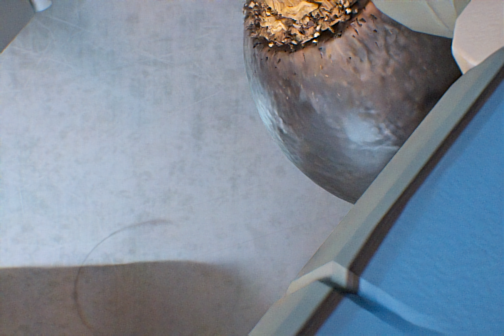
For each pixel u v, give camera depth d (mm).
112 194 409
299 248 429
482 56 92
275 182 414
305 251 429
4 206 406
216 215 418
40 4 366
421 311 74
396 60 306
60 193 406
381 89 308
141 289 429
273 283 434
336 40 307
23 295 424
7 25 355
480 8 101
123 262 423
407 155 84
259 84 330
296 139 328
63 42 381
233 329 442
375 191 82
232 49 389
